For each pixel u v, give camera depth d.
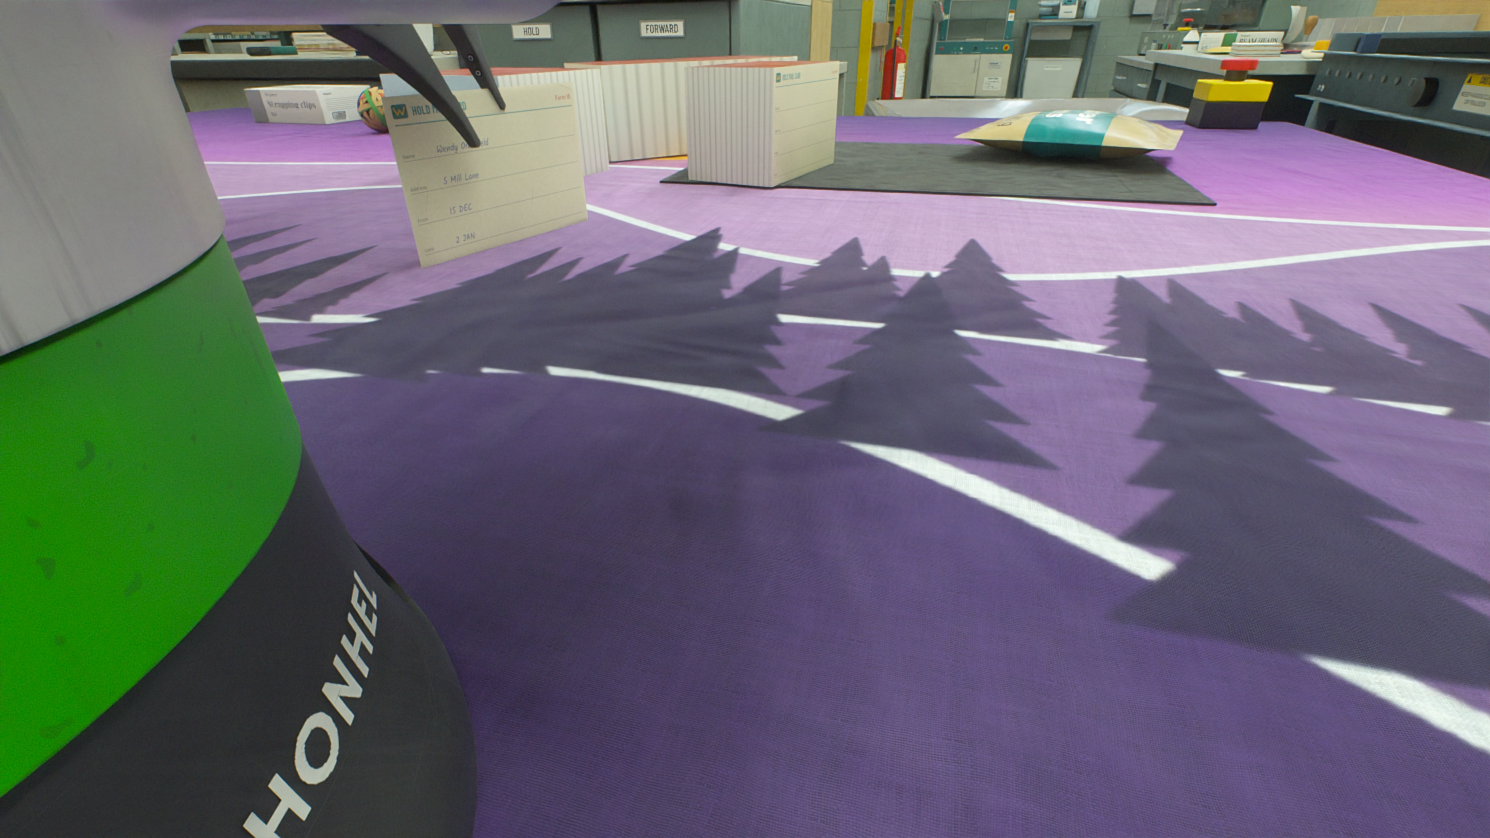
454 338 0.307
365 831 0.089
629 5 1.252
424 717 0.109
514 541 0.183
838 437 0.227
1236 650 0.147
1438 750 0.126
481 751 0.129
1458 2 2.107
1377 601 0.159
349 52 1.462
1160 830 0.114
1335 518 0.186
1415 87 1.347
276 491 0.084
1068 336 0.299
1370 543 0.177
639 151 0.735
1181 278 0.366
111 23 0.063
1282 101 2.810
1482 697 0.136
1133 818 0.116
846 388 0.258
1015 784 0.122
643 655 0.148
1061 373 0.267
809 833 0.115
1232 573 0.168
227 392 0.076
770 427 0.234
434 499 0.200
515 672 0.145
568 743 0.130
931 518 0.189
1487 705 0.134
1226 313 0.320
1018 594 0.163
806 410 0.244
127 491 0.061
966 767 0.125
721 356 0.286
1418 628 0.152
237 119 1.207
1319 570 0.168
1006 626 0.154
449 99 0.373
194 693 0.069
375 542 0.183
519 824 0.117
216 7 0.075
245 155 0.818
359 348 0.299
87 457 0.057
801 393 0.255
